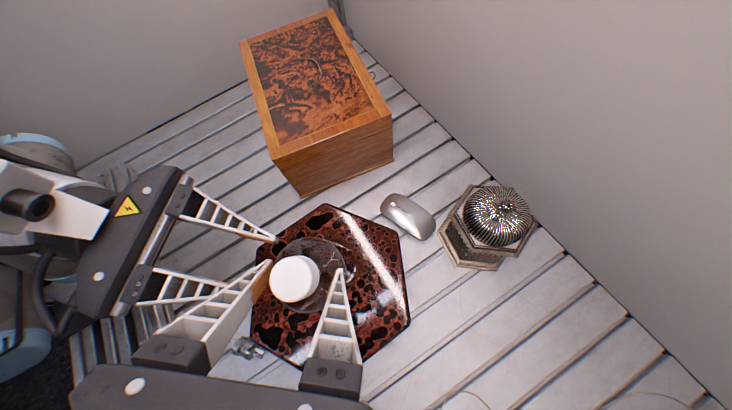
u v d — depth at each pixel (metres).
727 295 0.275
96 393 0.094
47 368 1.323
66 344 1.359
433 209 0.505
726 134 0.212
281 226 0.528
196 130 0.656
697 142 0.230
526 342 0.406
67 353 1.340
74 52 0.492
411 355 0.416
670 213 0.279
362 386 0.408
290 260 0.170
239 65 0.669
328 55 0.494
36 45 0.461
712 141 0.221
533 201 0.454
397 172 0.552
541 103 0.339
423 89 0.560
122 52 0.529
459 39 0.398
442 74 0.478
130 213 0.190
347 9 0.659
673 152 0.248
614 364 0.383
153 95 0.617
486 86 0.403
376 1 0.532
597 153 0.311
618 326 0.405
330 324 0.143
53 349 1.356
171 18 0.529
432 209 0.506
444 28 0.412
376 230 0.411
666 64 0.220
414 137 0.574
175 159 0.628
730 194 0.230
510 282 0.441
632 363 0.381
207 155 0.621
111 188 0.564
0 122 0.511
